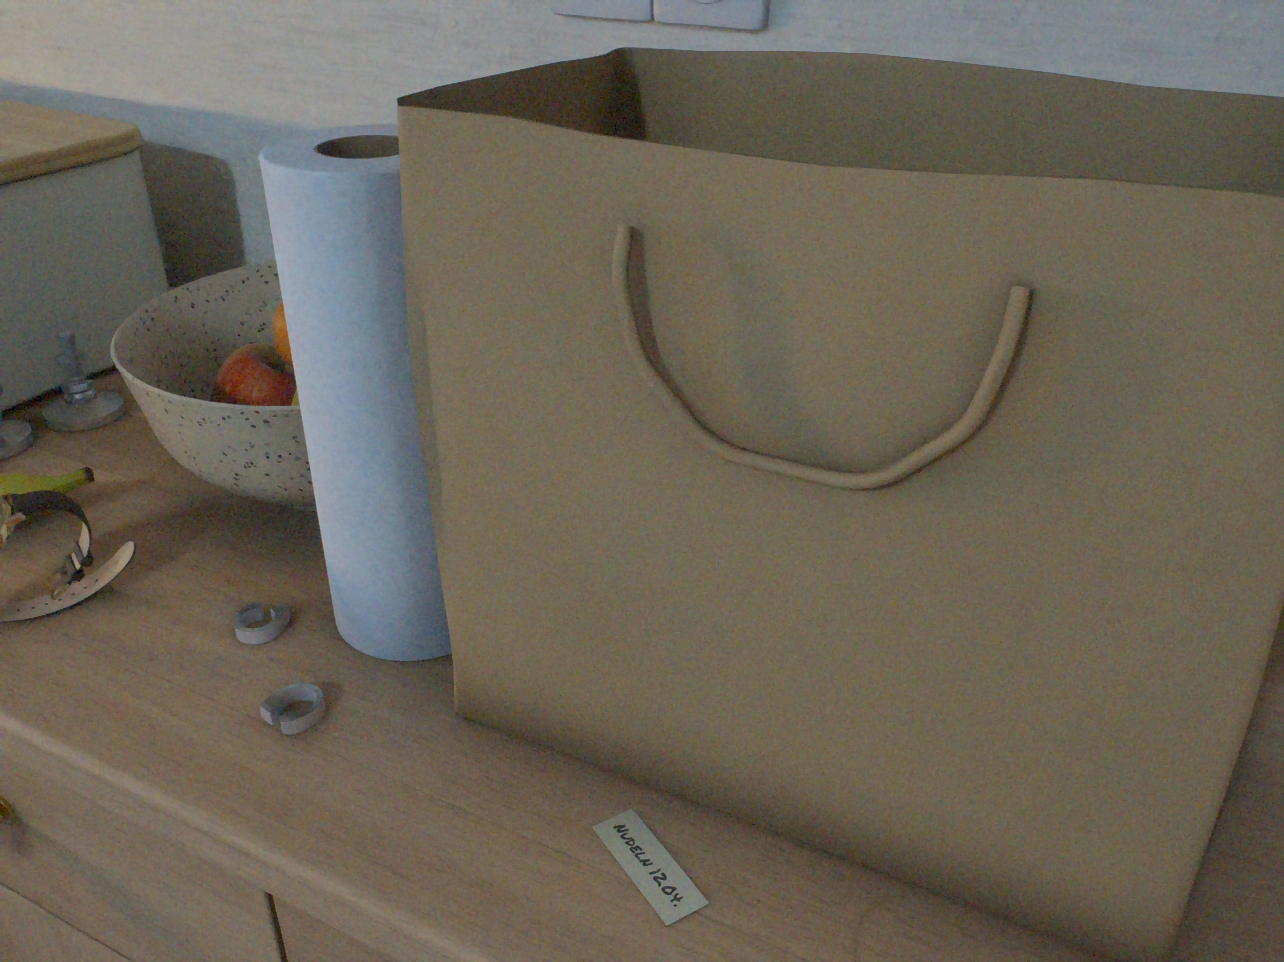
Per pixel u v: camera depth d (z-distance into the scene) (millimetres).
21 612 564
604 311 370
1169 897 369
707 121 494
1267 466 296
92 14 884
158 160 923
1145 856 366
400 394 466
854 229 317
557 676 455
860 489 353
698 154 332
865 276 321
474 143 363
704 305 354
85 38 900
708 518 388
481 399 411
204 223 930
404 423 472
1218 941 401
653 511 398
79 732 492
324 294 444
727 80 481
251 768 474
